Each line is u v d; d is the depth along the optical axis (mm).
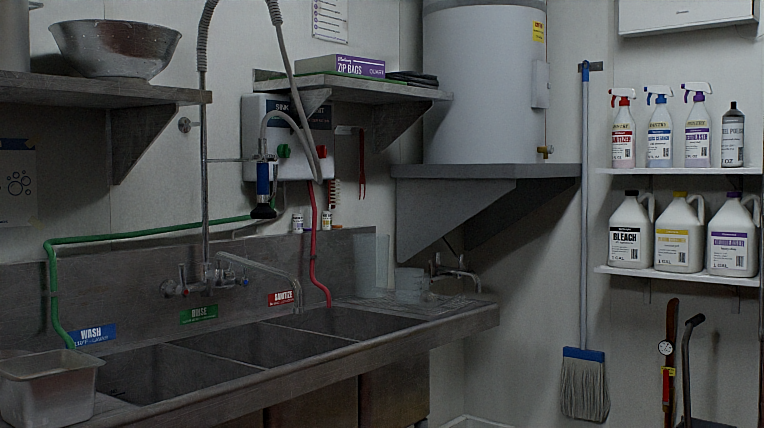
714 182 2484
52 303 1634
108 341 1778
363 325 2236
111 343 1784
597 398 2703
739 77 2418
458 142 2538
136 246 1883
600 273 2758
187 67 1989
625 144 2502
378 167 2660
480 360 3117
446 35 2544
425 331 1960
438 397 3026
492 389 3087
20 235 1648
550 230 2879
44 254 1693
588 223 2778
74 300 1705
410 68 2794
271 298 2199
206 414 1389
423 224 2633
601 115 2723
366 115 2596
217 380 1682
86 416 1265
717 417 2519
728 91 2441
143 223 1897
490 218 3004
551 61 2839
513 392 3024
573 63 2782
